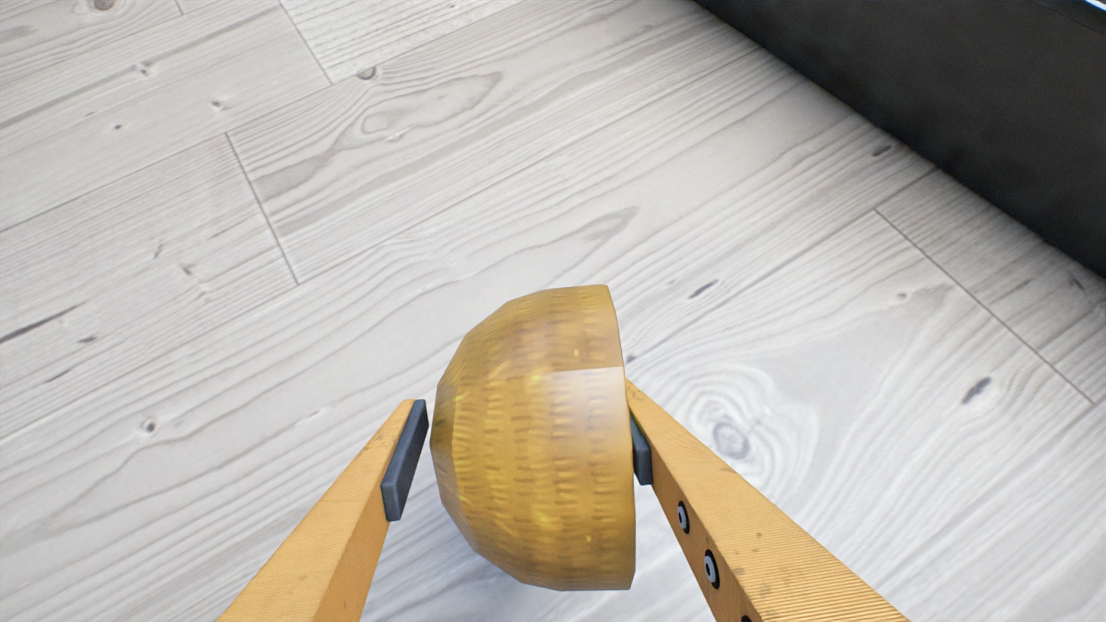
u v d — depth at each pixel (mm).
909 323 182
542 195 211
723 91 231
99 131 235
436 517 160
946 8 163
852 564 151
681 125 224
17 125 239
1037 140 169
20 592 156
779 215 203
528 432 83
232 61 252
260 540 159
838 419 168
